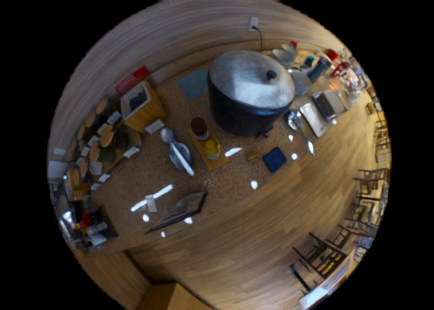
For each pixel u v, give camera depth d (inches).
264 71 9.99
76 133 13.84
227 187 19.73
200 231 52.95
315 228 52.14
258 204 54.22
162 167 20.04
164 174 19.92
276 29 15.30
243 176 19.90
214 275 49.89
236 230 53.01
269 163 19.65
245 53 10.64
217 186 19.75
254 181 19.81
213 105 14.62
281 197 54.44
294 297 44.21
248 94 10.25
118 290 20.62
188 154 20.17
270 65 10.20
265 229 52.90
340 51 21.69
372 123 61.56
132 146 18.74
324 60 12.98
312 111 20.50
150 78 18.77
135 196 19.50
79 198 16.46
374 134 59.84
